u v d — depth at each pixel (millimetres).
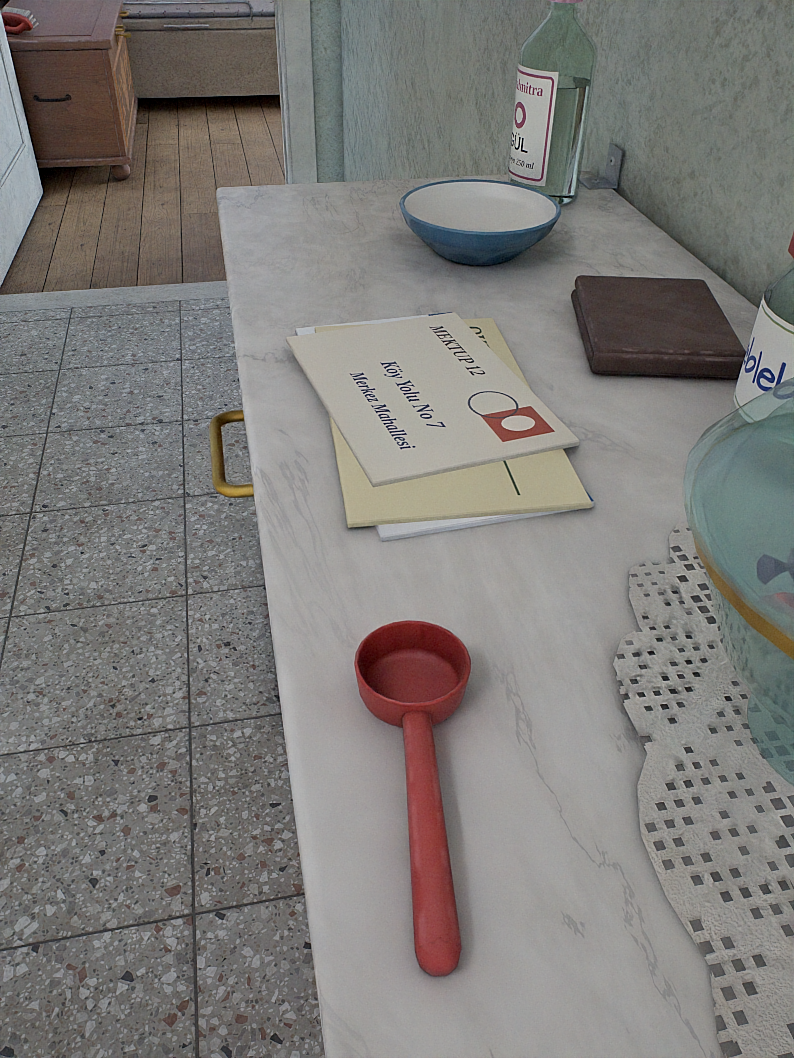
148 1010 1004
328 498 413
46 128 3173
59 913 1091
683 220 685
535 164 716
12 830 1180
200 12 3952
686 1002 237
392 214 721
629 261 651
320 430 460
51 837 1173
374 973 242
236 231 684
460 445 434
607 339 507
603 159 811
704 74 634
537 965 244
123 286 2580
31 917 1087
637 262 650
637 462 442
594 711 316
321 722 309
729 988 240
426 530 391
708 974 243
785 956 245
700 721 309
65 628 1479
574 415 476
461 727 309
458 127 1262
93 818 1197
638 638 339
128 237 2888
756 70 574
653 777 289
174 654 1437
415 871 253
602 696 321
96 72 3096
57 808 1208
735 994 239
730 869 268
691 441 458
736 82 597
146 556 1628
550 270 635
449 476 418
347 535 392
